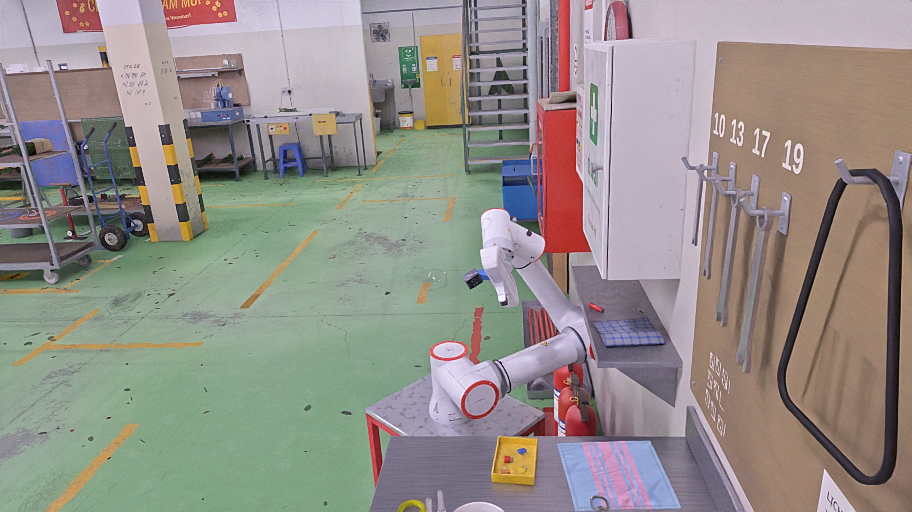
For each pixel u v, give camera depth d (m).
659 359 1.469
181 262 5.501
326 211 6.860
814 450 0.784
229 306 4.492
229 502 2.549
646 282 1.823
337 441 2.893
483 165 8.715
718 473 1.173
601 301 1.797
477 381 1.652
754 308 0.883
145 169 5.901
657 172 1.376
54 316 4.516
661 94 1.319
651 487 1.253
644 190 1.392
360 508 2.470
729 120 1.050
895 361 0.564
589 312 1.733
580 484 1.274
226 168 8.677
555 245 3.045
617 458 1.343
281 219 6.659
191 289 4.861
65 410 3.295
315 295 4.589
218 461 2.807
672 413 1.564
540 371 1.750
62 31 8.955
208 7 8.650
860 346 0.673
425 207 6.763
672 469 1.301
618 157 1.372
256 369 3.588
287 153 9.288
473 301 4.311
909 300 0.587
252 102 9.070
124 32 5.478
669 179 1.379
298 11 8.581
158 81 5.646
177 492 2.626
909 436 0.593
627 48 1.294
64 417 3.231
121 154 6.384
